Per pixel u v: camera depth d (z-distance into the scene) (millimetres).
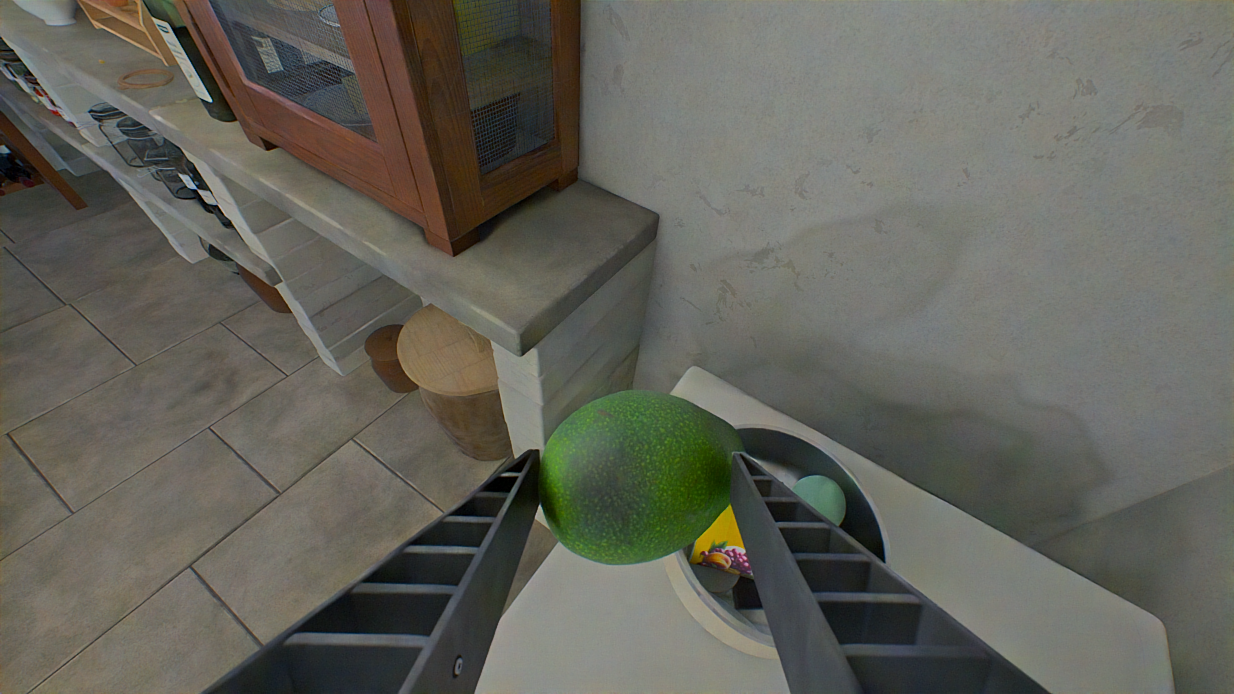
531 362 734
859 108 596
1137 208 509
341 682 84
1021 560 531
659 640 442
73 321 1650
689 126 739
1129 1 427
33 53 1130
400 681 84
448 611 89
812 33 575
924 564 516
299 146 785
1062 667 462
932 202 616
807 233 740
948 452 850
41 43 1078
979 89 521
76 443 1365
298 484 1352
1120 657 474
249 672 77
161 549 1206
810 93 616
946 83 533
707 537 426
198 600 1141
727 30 625
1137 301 560
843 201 678
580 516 141
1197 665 529
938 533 542
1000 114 524
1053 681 453
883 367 815
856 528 493
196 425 1440
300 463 1394
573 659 425
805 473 545
